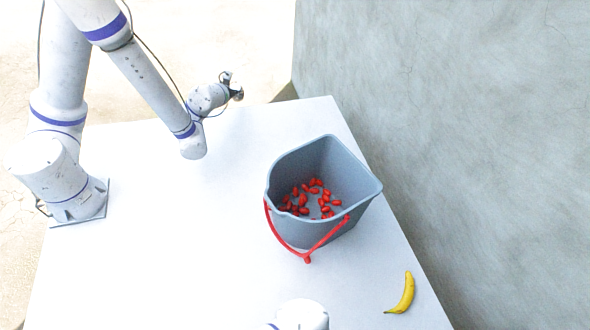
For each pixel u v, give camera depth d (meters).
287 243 1.127
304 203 1.230
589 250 0.690
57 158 0.944
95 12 0.698
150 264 1.056
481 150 0.923
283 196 1.229
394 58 1.263
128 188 1.234
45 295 0.981
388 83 1.340
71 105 1.008
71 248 1.076
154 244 1.099
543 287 0.813
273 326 0.536
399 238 1.163
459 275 1.125
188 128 1.070
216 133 1.440
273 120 1.513
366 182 1.041
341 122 1.529
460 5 0.900
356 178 1.080
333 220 0.906
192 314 0.968
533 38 0.720
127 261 1.058
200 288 1.016
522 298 0.882
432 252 1.259
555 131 0.711
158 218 1.161
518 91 0.778
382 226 1.190
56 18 0.805
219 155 1.361
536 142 0.758
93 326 0.935
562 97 0.684
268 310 0.986
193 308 0.979
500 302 0.963
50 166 0.931
